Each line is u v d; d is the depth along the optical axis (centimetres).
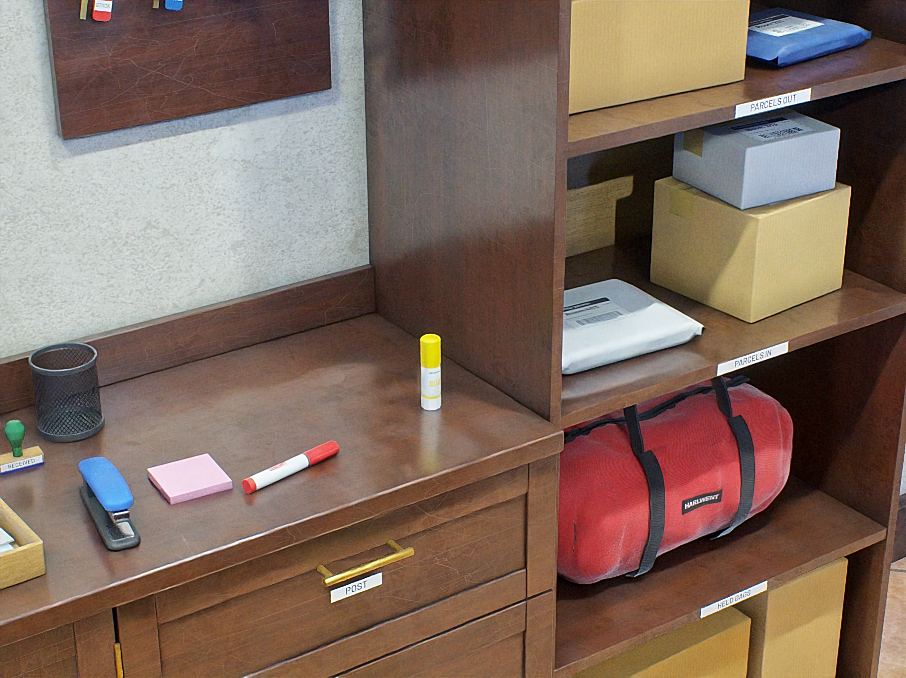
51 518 189.0
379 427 208.4
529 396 212.3
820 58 228.0
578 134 198.5
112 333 217.5
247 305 227.6
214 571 183.8
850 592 271.2
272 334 231.6
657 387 219.3
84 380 203.3
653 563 246.2
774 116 240.9
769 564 251.2
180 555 181.8
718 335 232.6
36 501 192.4
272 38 215.1
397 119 222.7
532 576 215.1
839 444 264.9
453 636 210.6
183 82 210.1
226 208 222.4
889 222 244.7
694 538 254.7
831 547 255.5
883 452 257.2
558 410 210.1
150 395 216.7
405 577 203.0
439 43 209.8
